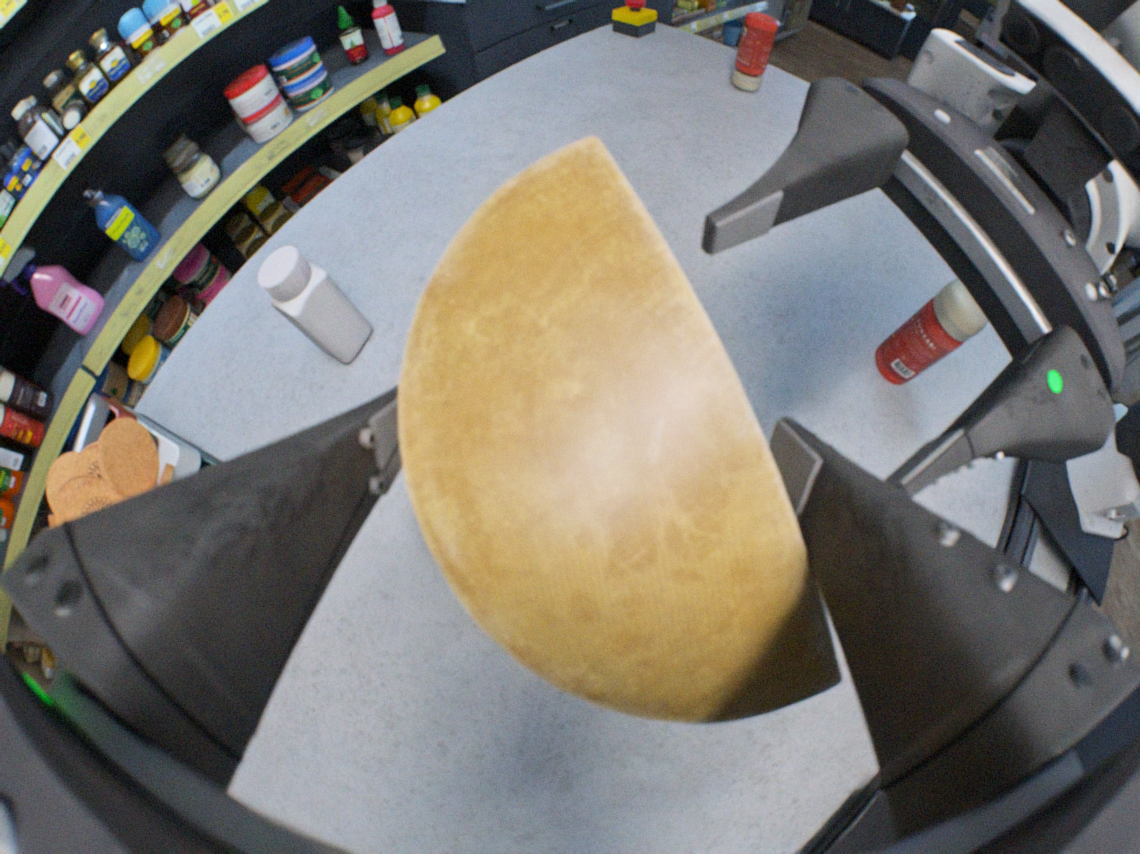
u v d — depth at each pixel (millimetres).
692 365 78
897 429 394
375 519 378
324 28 651
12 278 240
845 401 405
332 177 885
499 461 78
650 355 78
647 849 277
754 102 570
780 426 93
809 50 2027
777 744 307
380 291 455
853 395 407
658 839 281
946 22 1612
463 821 288
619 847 279
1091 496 284
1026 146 74
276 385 424
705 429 77
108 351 468
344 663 336
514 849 279
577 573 77
